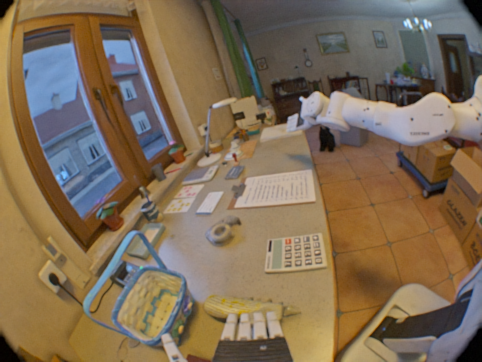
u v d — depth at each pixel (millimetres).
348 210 1338
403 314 301
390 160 1648
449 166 757
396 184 1310
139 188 819
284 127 1317
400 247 818
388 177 1441
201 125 1362
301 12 2643
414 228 855
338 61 3542
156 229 679
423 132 204
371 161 1786
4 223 152
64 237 377
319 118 482
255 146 1185
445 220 692
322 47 3463
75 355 175
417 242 755
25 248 214
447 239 576
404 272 660
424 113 192
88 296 159
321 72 3858
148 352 231
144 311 307
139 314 290
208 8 1525
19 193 232
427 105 181
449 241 550
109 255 540
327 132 2133
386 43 2688
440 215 760
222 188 823
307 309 272
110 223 599
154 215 696
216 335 270
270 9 2390
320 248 378
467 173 423
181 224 670
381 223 1068
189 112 1254
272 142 1154
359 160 1899
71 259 379
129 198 828
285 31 3488
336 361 333
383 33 2539
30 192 276
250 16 2624
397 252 804
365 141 2191
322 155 2315
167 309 344
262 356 101
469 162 408
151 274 365
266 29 3544
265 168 863
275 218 546
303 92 3900
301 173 714
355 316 621
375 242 967
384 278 718
